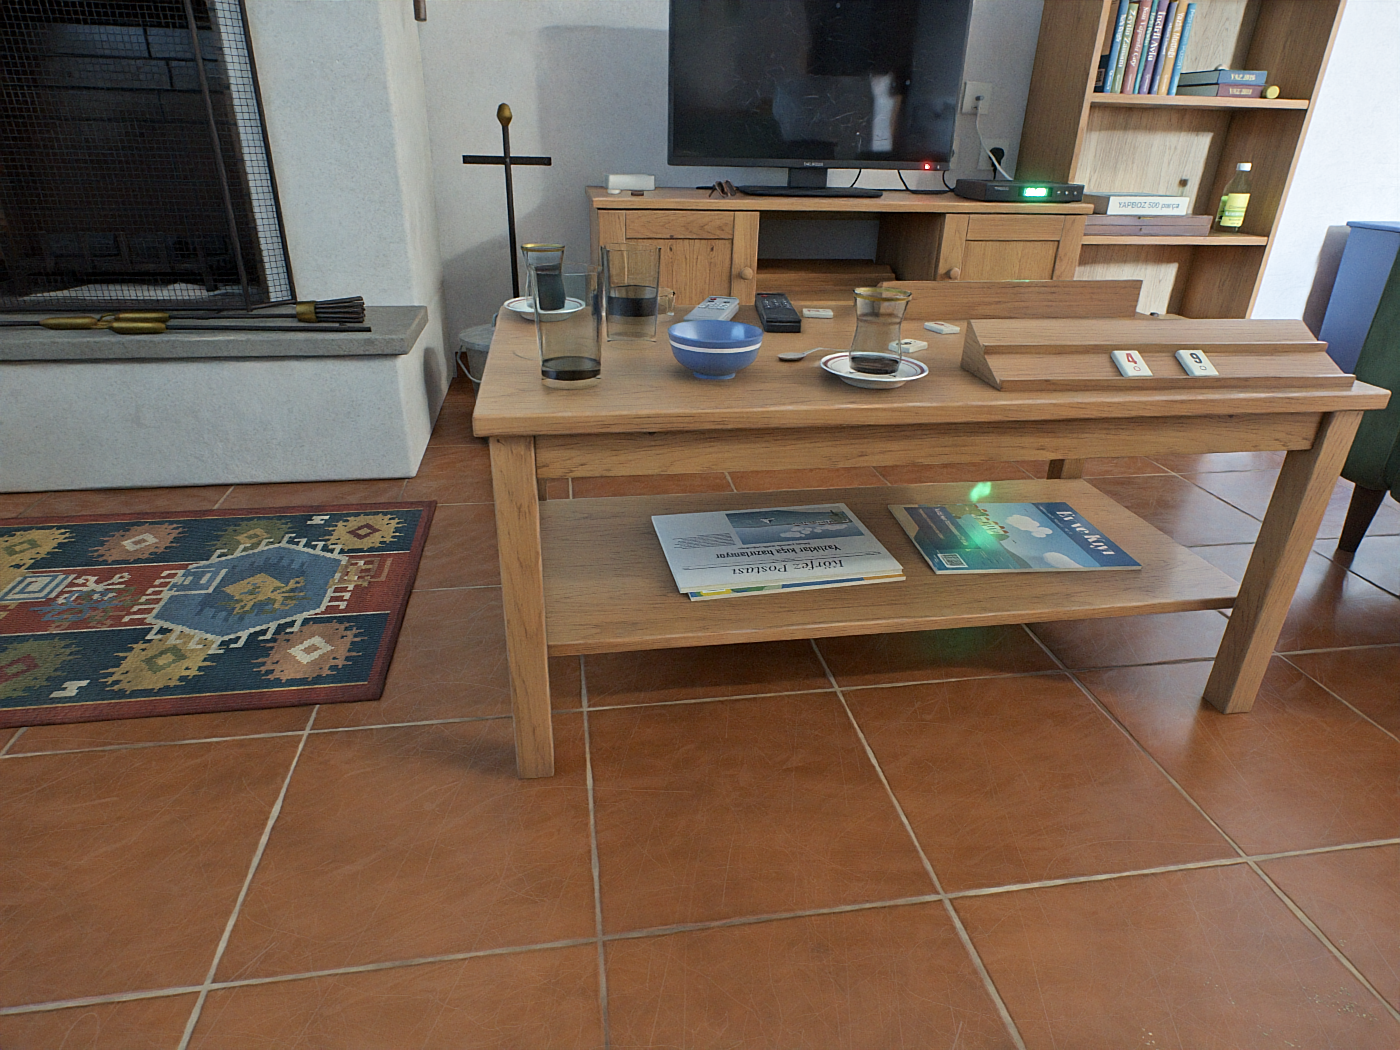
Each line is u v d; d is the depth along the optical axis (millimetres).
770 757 973
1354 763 988
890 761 972
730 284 1980
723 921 770
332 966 720
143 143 1957
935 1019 690
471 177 2188
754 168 2291
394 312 1748
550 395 794
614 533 1161
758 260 2323
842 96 2021
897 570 1062
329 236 1741
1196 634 1239
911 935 761
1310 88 2162
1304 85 2178
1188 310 2614
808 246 2404
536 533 806
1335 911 796
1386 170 2589
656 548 1123
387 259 1778
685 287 1966
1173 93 2124
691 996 703
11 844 831
